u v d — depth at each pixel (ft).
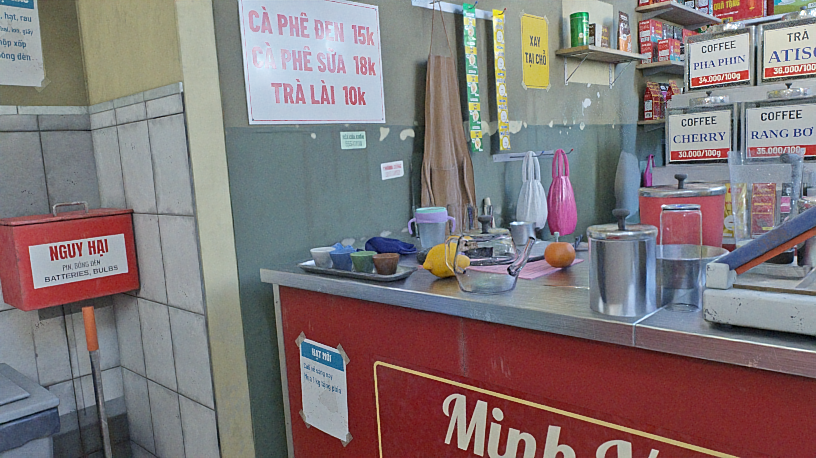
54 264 5.251
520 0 8.156
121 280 5.671
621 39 9.698
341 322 4.527
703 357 2.674
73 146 6.042
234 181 5.169
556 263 4.189
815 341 2.479
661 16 11.349
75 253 5.370
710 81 9.155
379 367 4.301
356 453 4.615
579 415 3.251
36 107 5.781
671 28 11.350
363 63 6.152
